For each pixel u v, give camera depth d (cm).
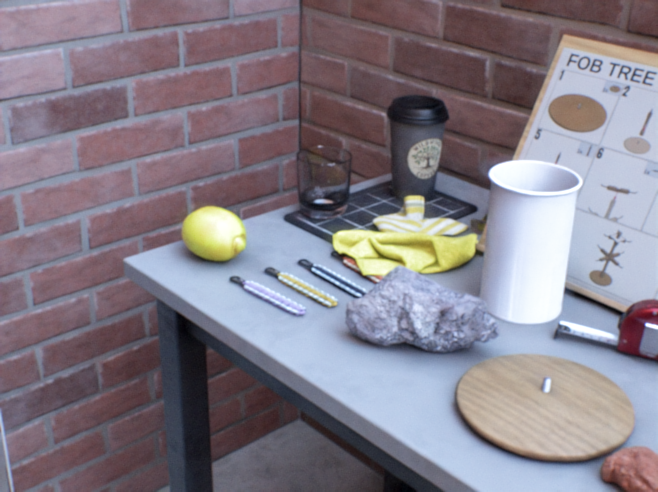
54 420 172.6
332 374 102.5
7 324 159.0
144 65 160.6
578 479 87.0
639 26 127.8
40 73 148.0
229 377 200.5
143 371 183.4
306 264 127.2
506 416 92.7
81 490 182.9
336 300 116.5
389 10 162.5
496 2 145.2
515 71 145.7
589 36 134.3
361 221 140.2
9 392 164.2
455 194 151.6
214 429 202.8
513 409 93.5
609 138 121.8
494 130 152.2
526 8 141.0
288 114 186.9
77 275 165.6
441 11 154.0
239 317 113.6
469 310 101.5
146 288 124.8
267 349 107.0
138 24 157.1
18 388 165.2
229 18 169.8
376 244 127.4
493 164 154.5
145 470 193.1
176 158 171.7
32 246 157.4
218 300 117.4
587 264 120.5
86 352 172.5
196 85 169.3
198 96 170.4
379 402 97.8
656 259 114.6
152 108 164.5
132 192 167.8
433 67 158.4
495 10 145.7
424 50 158.8
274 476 202.6
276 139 187.2
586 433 90.6
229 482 200.5
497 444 90.3
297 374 102.8
